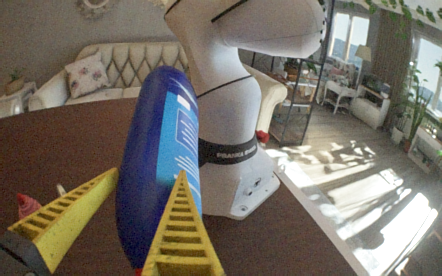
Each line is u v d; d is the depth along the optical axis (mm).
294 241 355
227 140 331
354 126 3273
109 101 784
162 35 2145
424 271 830
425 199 1673
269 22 220
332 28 4637
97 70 1741
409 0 1653
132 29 1977
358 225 1379
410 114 2891
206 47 284
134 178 144
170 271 66
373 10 1061
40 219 71
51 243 65
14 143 443
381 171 2119
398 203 1615
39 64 1661
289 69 2690
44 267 54
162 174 155
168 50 2067
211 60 294
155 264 63
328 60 5017
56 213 80
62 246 73
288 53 252
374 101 3601
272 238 359
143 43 2001
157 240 76
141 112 186
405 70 2721
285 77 2628
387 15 2677
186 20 270
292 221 398
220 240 345
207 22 259
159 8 1952
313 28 211
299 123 2916
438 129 2026
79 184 390
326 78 4218
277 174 531
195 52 287
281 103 2854
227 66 311
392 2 898
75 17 1599
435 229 654
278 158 2058
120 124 635
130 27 1955
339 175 1951
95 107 725
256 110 332
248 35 248
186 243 76
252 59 2589
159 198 143
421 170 2309
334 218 1432
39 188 343
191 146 202
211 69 294
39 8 1265
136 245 127
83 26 1709
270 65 2806
